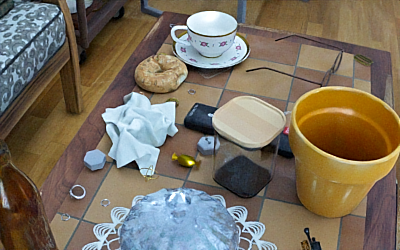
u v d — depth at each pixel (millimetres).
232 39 862
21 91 1146
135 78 827
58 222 613
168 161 702
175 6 2116
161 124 706
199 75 860
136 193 656
